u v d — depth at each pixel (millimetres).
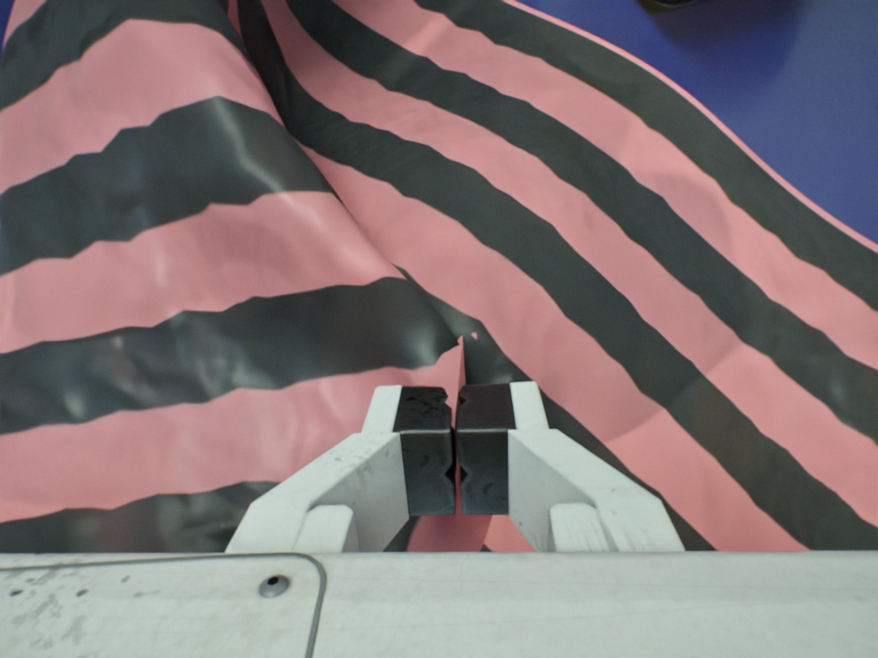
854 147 179
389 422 81
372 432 79
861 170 177
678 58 191
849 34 191
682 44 193
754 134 182
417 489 84
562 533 57
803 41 191
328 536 58
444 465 82
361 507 73
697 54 191
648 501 60
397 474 80
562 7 199
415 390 90
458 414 83
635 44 193
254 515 62
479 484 83
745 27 194
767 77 188
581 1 199
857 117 182
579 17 197
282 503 64
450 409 84
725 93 186
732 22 194
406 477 83
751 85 187
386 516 80
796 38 192
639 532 56
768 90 186
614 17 197
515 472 78
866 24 192
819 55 189
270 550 57
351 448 75
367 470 73
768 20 194
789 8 195
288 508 63
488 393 88
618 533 56
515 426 78
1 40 204
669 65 190
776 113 184
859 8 194
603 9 198
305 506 63
